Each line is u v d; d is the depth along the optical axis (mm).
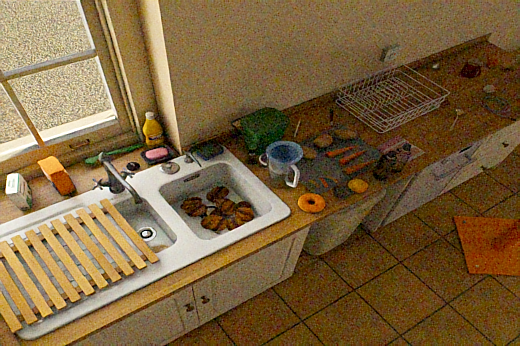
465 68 2429
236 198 2032
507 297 2549
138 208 1866
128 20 1459
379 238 2754
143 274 1574
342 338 2338
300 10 1641
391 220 2682
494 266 2661
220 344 2279
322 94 2202
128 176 1854
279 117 1895
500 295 2554
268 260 1951
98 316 1480
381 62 2264
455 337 2379
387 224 2826
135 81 1682
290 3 1585
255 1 1490
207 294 1866
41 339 1421
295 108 2144
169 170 1880
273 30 1648
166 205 1771
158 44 1470
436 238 2781
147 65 1652
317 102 2211
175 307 1793
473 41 2621
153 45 1511
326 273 2577
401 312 2451
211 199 2003
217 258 1646
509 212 2950
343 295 2497
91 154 1915
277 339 2314
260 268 1983
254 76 1803
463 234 2797
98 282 1517
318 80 2082
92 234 1673
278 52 1764
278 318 2386
